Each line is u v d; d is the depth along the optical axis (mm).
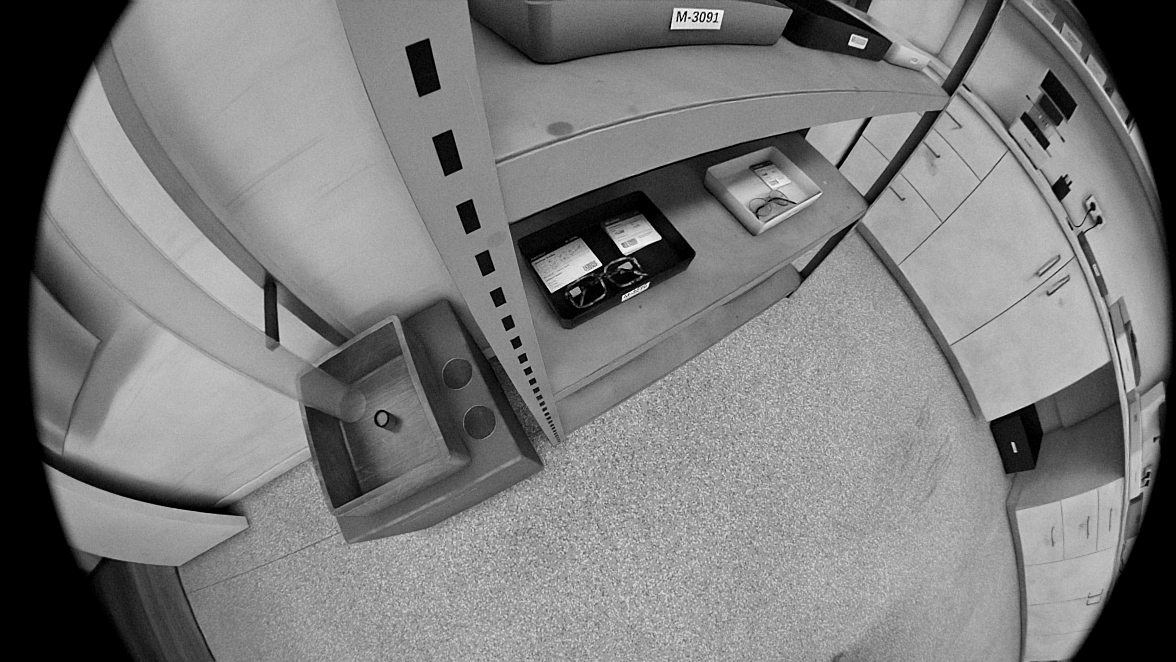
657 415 1009
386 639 658
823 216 705
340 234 427
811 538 862
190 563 529
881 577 783
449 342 639
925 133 505
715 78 188
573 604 777
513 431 645
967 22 503
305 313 407
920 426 1017
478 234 167
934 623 648
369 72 74
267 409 581
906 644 634
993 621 534
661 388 1042
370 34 64
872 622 709
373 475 522
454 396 599
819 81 216
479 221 160
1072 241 353
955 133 689
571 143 153
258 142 237
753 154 713
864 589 771
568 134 150
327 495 402
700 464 955
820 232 682
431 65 85
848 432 1006
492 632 720
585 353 537
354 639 633
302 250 397
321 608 654
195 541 500
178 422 370
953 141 714
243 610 543
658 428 993
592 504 897
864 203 751
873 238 1339
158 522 304
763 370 1083
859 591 770
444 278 657
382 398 581
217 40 105
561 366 526
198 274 273
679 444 977
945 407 1053
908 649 620
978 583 681
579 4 145
